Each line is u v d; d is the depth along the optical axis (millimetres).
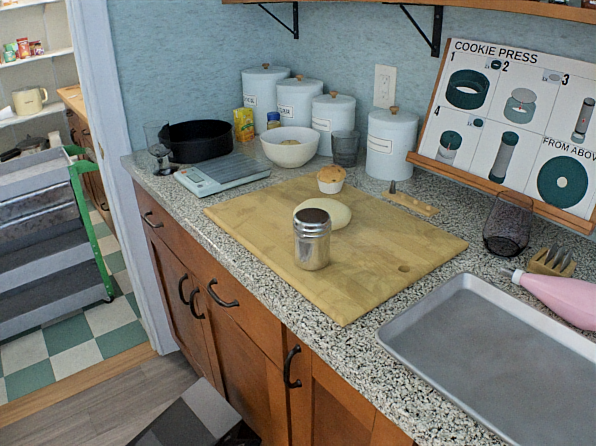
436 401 481
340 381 604
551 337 556
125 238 1410
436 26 911
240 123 1303
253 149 1268
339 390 617
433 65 967
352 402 596
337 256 728
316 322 612
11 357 1676
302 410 770
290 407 818
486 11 801
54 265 1717
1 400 1465
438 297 633
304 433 807
